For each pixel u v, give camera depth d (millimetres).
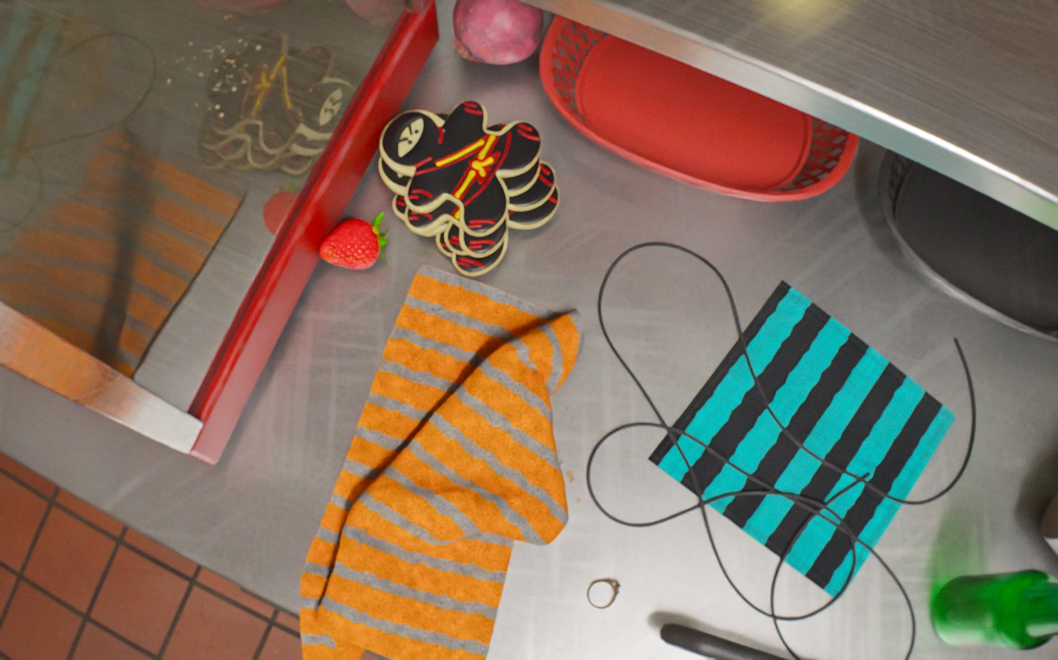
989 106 495
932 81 498
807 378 682
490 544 640
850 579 636
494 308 688
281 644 1461
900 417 674
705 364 685
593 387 678
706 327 693
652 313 695
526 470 641
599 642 626
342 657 618
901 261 712
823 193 727
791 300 699
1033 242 716
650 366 684
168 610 1470
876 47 503
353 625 602
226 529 643
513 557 642
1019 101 497
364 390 675
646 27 510
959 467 665
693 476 657
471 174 678
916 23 510
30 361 367
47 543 1493
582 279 702
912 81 497
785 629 630
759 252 711
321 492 653
